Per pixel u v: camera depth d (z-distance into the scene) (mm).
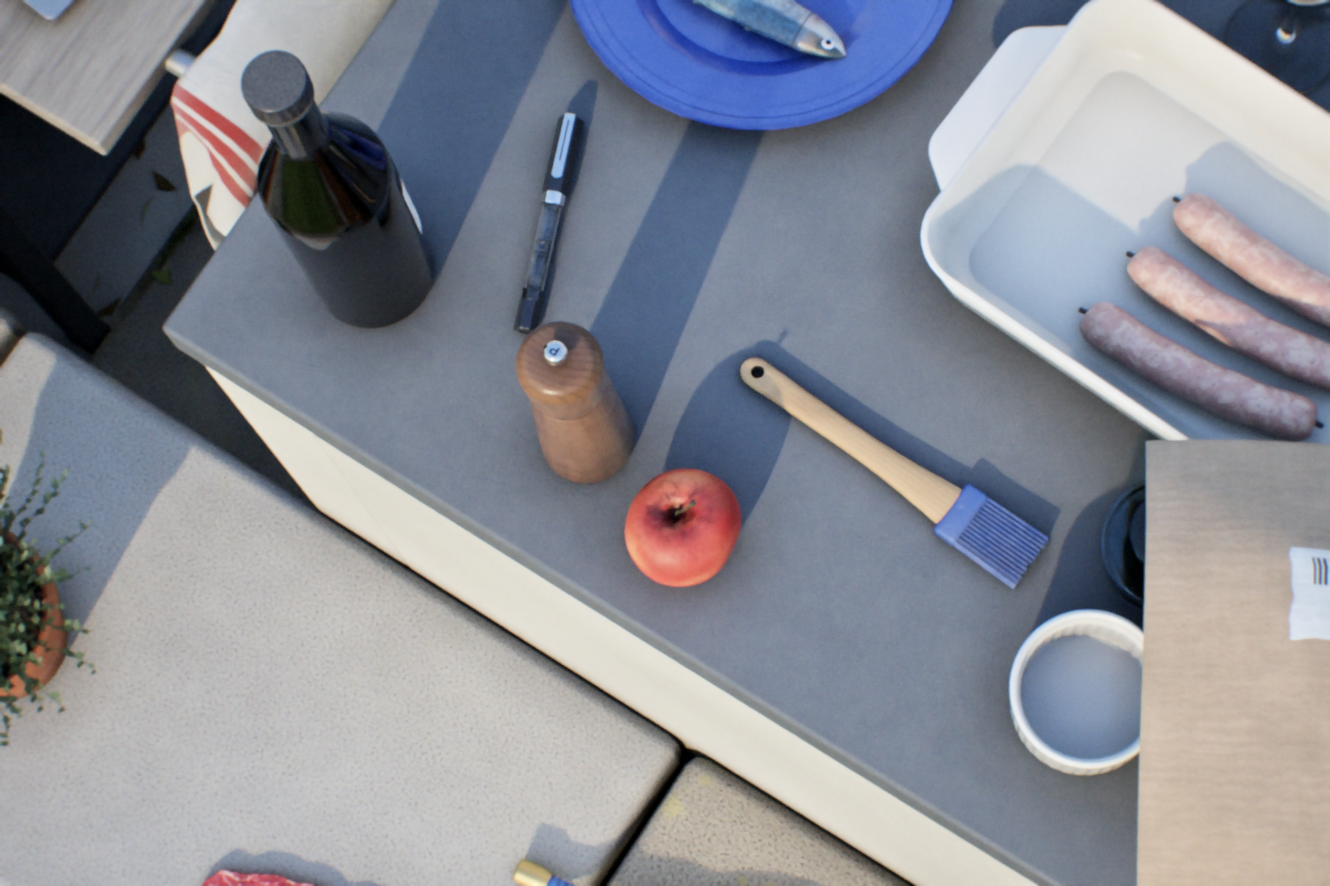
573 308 1669
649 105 1700
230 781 2014
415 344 1670
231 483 2074
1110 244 1650
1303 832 1439
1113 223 1653
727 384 1650
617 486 1638
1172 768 1463
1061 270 1648
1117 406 1603
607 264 1675
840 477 1630
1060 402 1633
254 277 1689
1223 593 1475
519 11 1723
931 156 1617
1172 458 1533
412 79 1716
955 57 1695
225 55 1791
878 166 1679
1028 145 1665
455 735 2012
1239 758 1454
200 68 1792
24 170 2540
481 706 2016
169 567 2060
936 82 1691
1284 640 1462
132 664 2043
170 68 1812
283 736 2021
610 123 1699
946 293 1655
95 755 2026
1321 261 1638
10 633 1859
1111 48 1674
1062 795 1572
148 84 1805
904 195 1673
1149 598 1485
